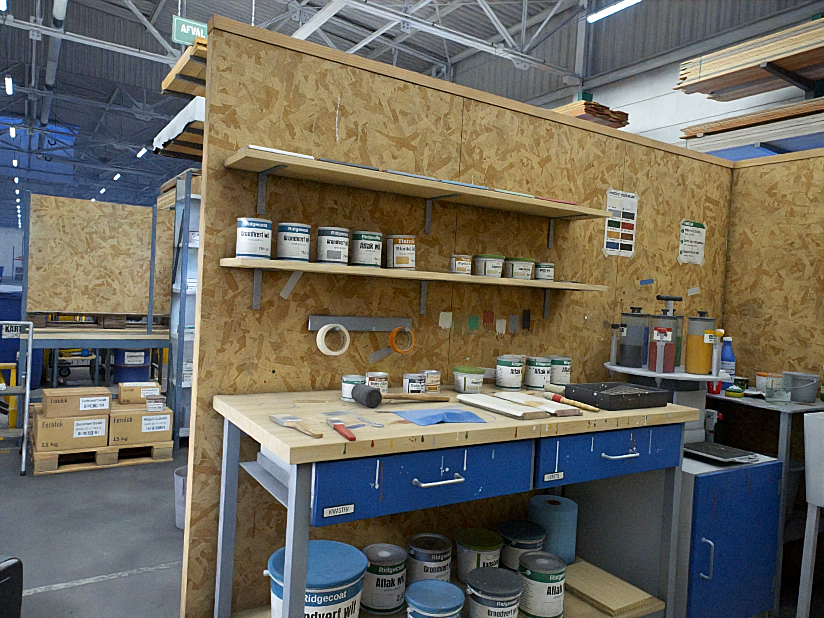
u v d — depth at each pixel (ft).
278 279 6.489
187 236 14.470
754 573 7.889
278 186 6.436
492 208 7.941
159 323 18.526
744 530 7.716
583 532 8.566
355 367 7.035
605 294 9.229
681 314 10.247
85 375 24.541
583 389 6.846
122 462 13.274
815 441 7.767
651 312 9.828
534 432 5.668
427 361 7.565
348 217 6.886
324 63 6.638
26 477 12.219
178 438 14.609
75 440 12.727
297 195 6.552
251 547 6.492
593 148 8.921
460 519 7.974
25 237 14.190
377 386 6.585
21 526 9.902
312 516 4.843
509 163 8.095
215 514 6.270
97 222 14.958
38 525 9.969
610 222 9.192
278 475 5.430
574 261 8.840
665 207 9.872
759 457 8.210
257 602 6.561
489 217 7.964
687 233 10.204
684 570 7.271
